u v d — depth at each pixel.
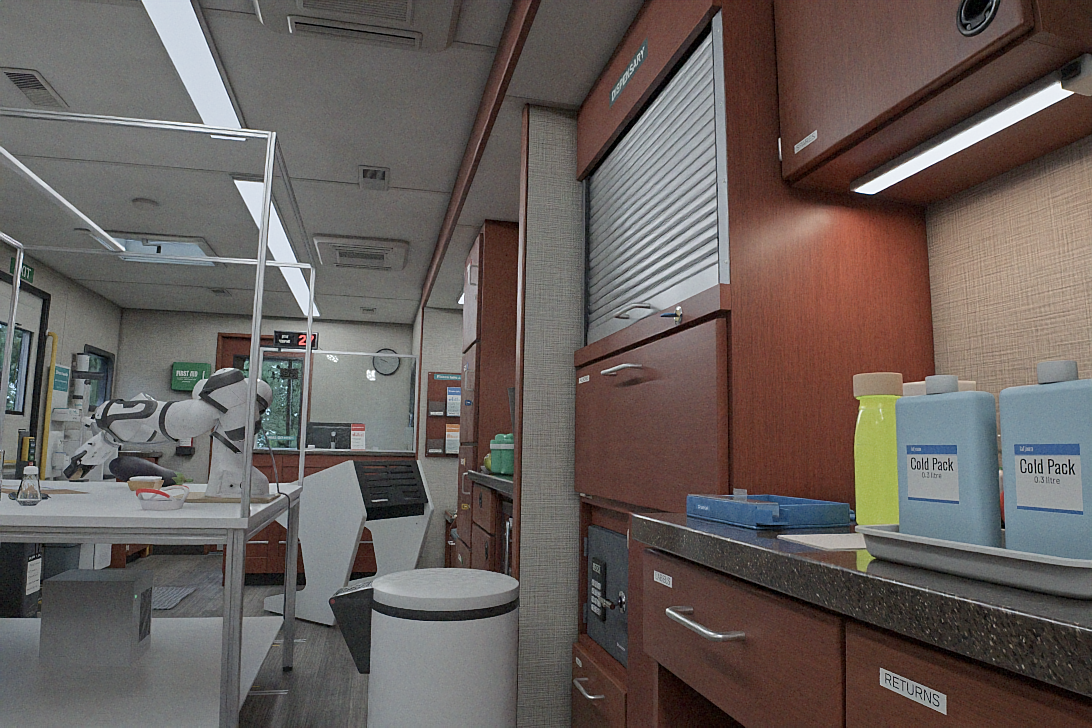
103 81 2.159
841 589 0.565
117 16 1.816
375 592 1.505
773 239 1.167
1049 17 0.714
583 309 1.953
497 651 1.474
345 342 6.420
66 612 2.187
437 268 3.929
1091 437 0.451
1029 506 0.497
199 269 4.604
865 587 0.537
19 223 3.609
